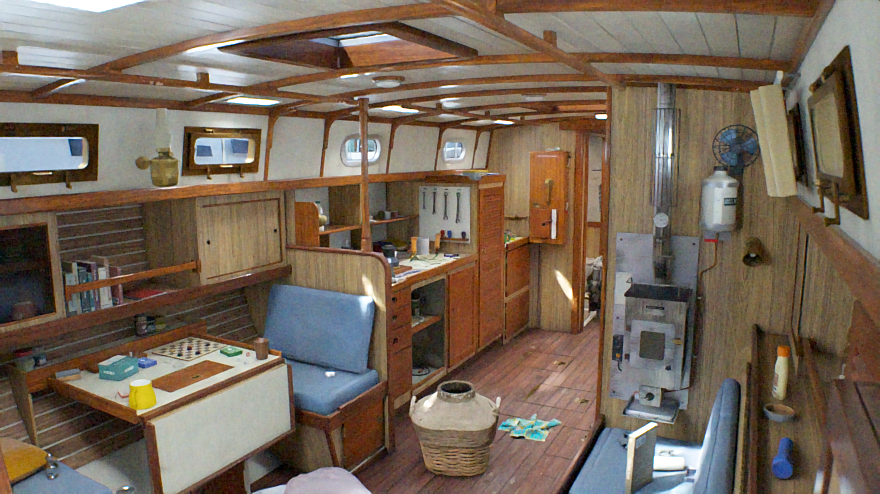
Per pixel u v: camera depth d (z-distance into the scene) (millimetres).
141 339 2737
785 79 1602
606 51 1684
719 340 2354
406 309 3593
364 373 3107
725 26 1174
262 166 3089
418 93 2984
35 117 2011
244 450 2445
